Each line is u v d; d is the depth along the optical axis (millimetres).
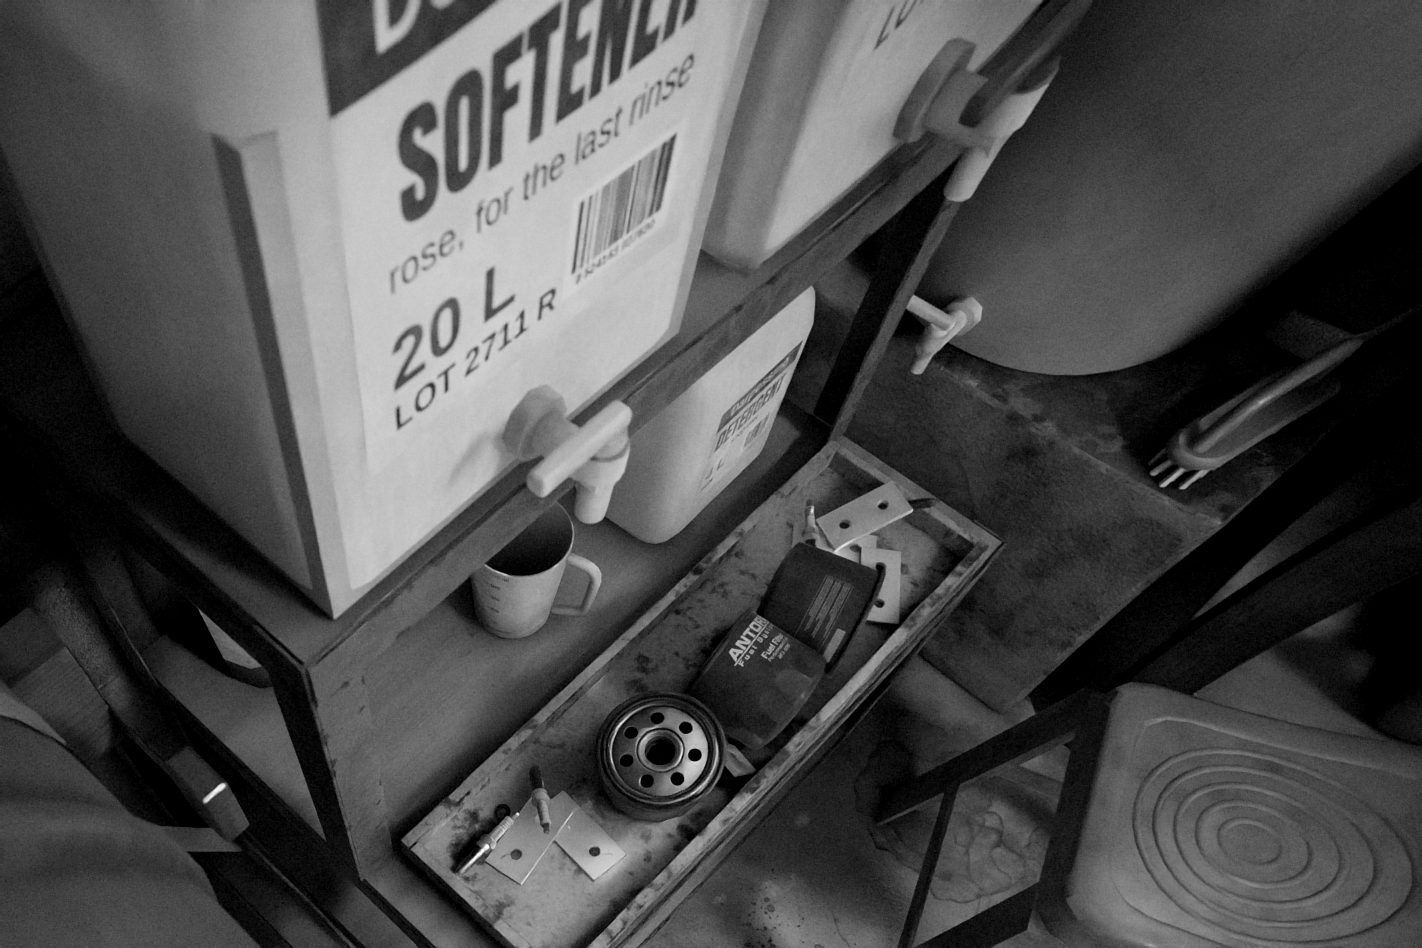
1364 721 1112
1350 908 787
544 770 865
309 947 1272
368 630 519
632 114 391
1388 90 839
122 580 846
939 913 1255
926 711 1359
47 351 592
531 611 872
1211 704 856
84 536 778
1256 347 1031
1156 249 908
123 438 563
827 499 958
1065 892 805
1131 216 888
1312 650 1148
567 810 837
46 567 791
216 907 404
